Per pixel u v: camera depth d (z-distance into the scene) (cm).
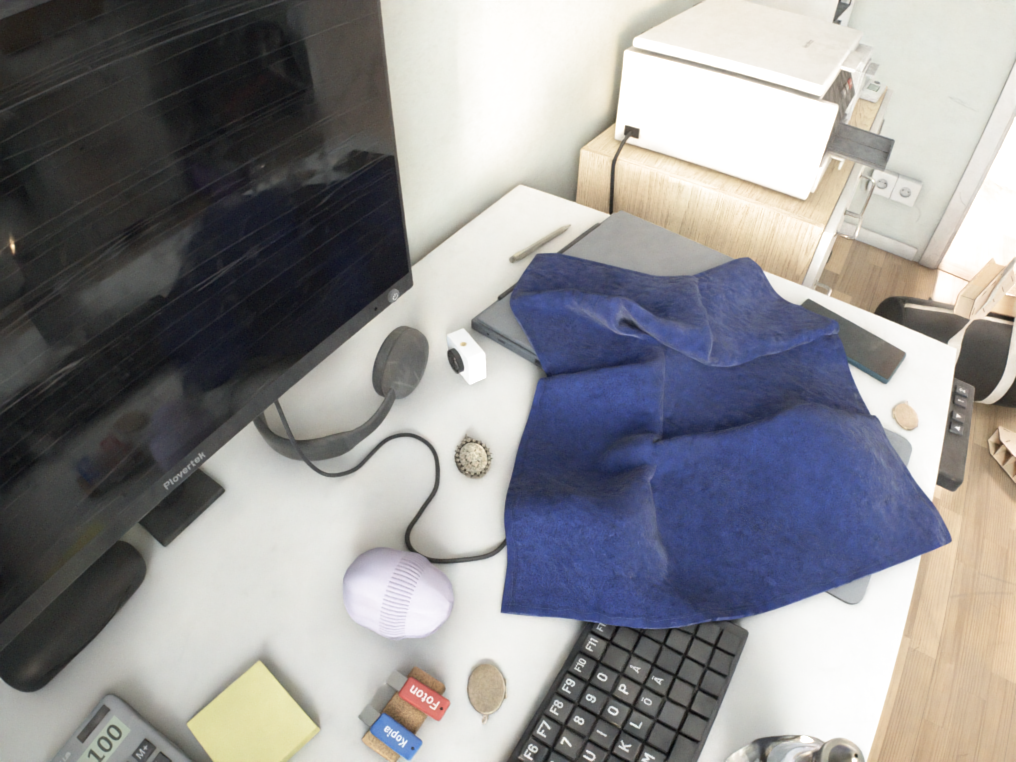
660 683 45.7
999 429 147.7
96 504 36.9
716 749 43.6
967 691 108.4
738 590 52.1
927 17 159.1
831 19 141.9
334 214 45.5
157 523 55.1
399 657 48.4
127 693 44.9
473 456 61.1
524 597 51.7
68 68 25.1
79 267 30.1
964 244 218.1
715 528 56.0
